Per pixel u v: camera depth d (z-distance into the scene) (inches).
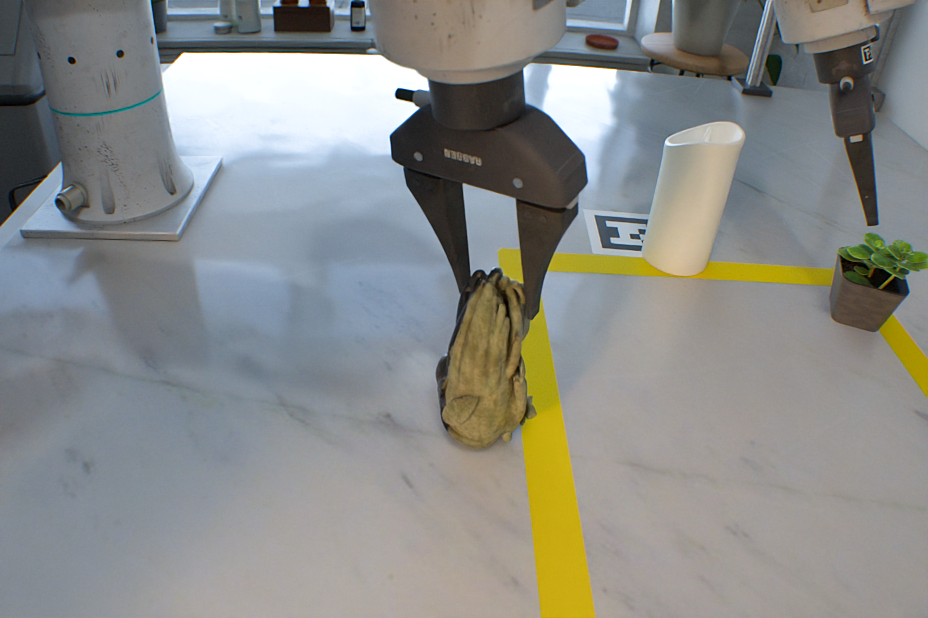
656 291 27.93
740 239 31.64
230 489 19.25
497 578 17.58
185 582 16.83
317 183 33.37
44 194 31.86
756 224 32.89
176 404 21.64
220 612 16.28
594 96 44.84
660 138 40.17
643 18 105.78
